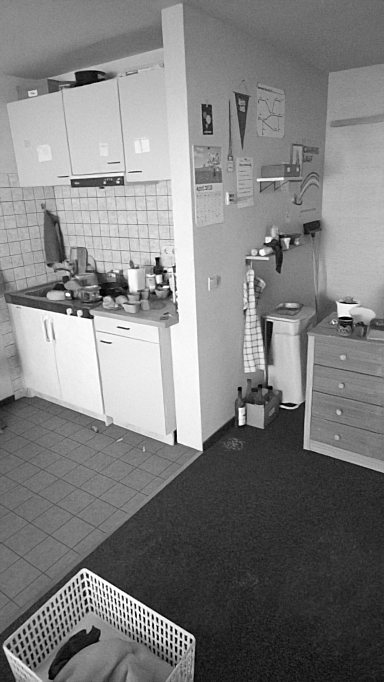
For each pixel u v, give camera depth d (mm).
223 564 2022
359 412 2559
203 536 2187
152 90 2493
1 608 1860
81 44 2593
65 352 3218
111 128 2739
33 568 2049
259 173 2921
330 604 1810
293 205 3449
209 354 2763
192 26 2143
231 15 2246
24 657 1557
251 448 2882
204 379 2761
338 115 3664
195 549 2112
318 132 3627
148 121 2569
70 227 3697
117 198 3303
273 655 1627
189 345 2668
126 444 2991
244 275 2974
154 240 3220
